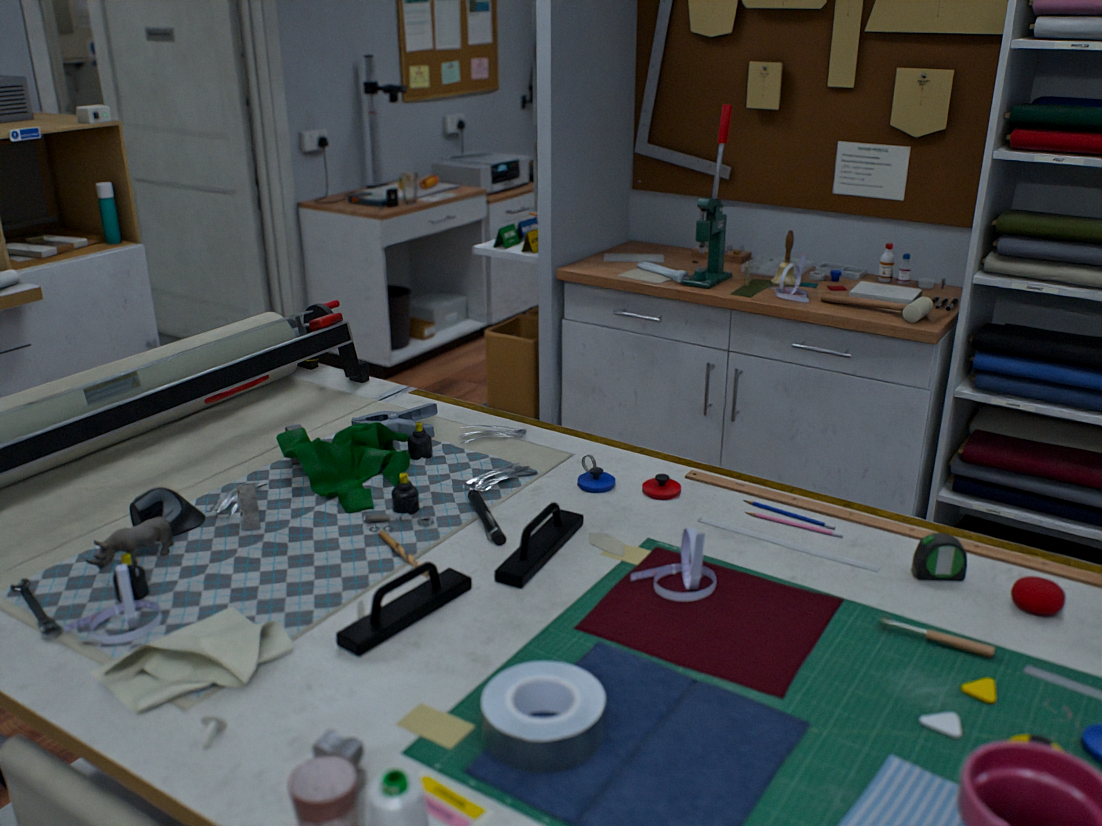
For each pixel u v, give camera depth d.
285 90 4.647
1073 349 2.637
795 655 1.359
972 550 1.607
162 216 5.230
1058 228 2.549
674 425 3.286
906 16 2.908
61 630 1.408
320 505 1.752
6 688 1.304
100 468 1.893
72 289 3.435
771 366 3.029
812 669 1.334
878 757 1.182
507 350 3.619
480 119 5.867
